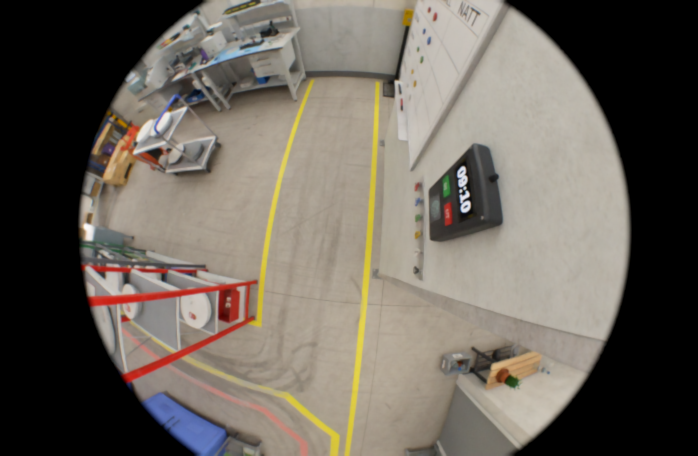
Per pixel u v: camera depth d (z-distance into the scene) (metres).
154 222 1.742
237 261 1.670
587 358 0.061
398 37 1.517
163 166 1.834
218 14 0.917
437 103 0.468
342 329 1.557
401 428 1.288
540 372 0.981
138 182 1.893
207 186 1.850
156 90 1.264
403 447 1.206
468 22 0.210
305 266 1.677
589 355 0.060
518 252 0.201
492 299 0.241
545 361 1.125
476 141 0.308
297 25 1.342
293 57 1.724
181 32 0.920
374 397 1.396
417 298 1.624
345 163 1.909
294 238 1.731
